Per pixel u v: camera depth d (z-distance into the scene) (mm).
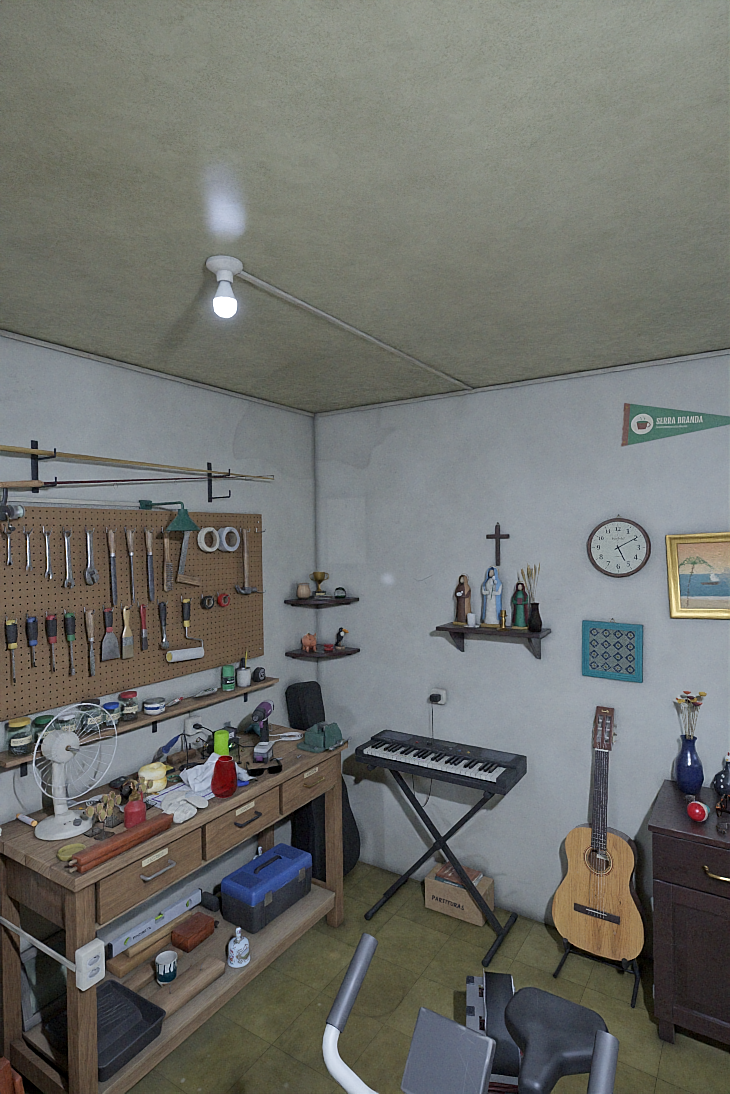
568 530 2790
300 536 3469
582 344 2349
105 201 1312
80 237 1466
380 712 3364
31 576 2155
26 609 2139
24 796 2150
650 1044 2187
